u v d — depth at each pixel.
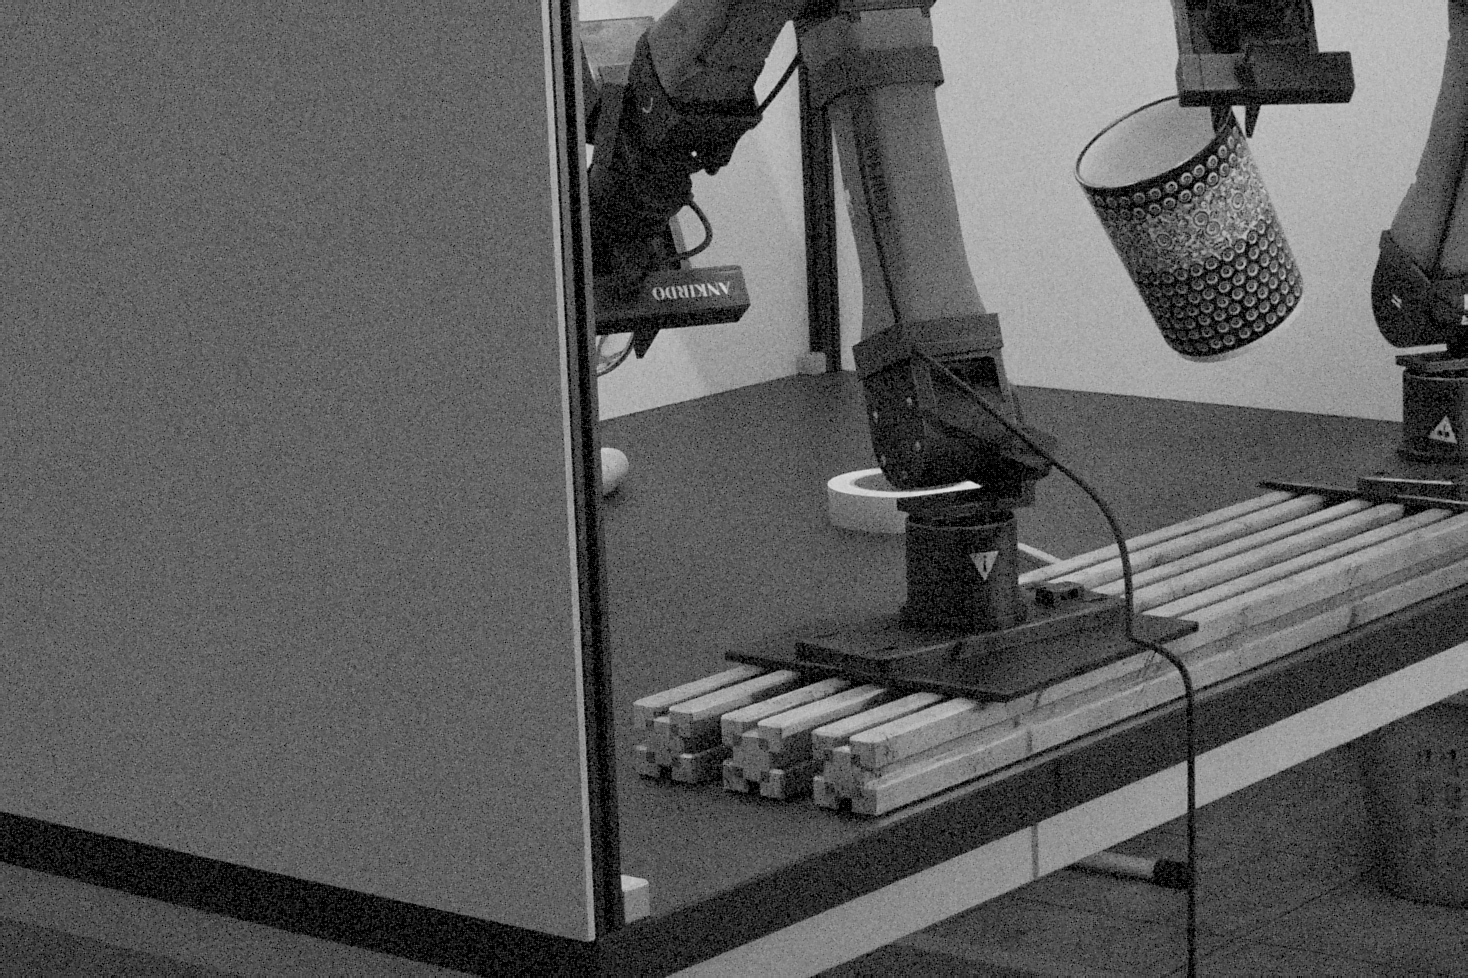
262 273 1.761
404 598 1.743
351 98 1.698
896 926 1.904
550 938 1.734
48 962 2.879
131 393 1.841
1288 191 2.909
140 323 1.826
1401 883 4.031
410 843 1.775
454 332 1.685
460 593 1.718
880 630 2.034
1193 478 2.703
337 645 1.780
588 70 2.344
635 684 2.182
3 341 1.899
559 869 1.712
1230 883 4.133
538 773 1.708
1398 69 2.817
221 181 1.767
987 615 2.024
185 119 1.774
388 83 1.680
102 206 1.827
